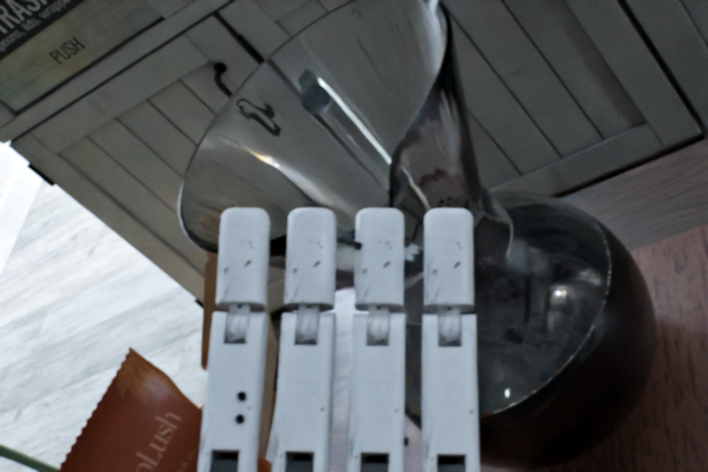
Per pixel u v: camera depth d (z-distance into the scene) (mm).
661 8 1415
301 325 287
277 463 269
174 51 1565
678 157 562
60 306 2784
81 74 1622
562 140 1620
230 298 290
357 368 279
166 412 402
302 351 282
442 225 292
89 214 3051
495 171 1685
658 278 517
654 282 517
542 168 1664
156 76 1606
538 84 1544
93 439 388
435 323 285
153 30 1540
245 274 292
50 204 3308
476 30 1484
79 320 2658
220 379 280
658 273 519
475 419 271
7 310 3000
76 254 2931
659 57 1501
